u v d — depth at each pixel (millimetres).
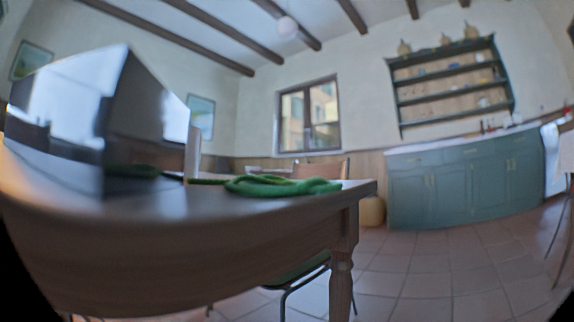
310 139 3394
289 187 207
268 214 144
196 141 377
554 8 852
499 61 1672
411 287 691
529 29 1457
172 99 197
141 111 131
